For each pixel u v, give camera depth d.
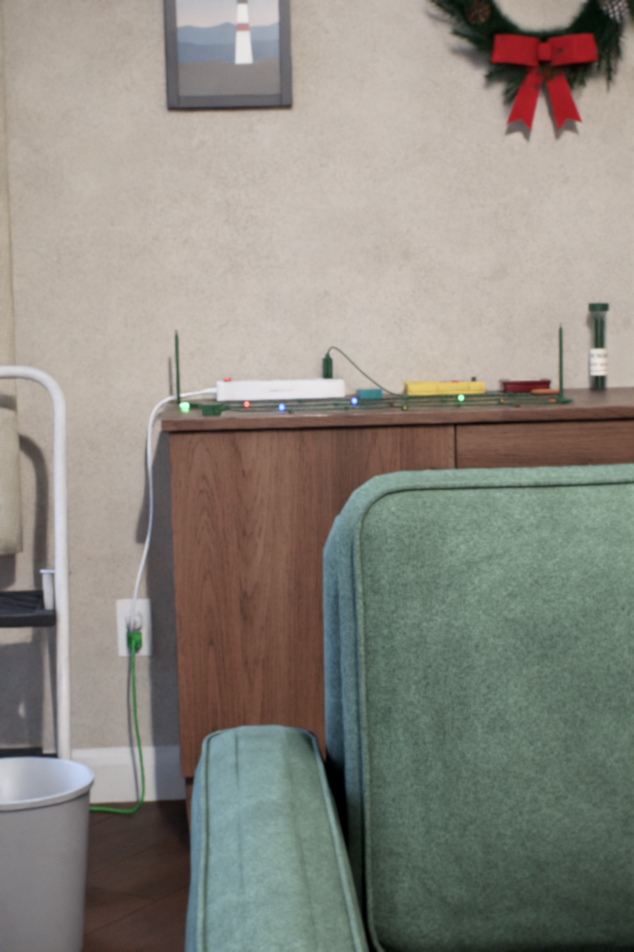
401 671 1.584
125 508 3.632
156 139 3.552
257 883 1.335
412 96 3.568
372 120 3.569
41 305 3.577
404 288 3.611
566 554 1.586
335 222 3.588
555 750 1.567
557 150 3.595
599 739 1.570
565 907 1.575
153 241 3.574
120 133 3.547
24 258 3.565
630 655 1.574
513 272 3.618
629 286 3.634
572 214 3.611
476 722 1.568
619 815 1.567
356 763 1.609
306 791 1.593
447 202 3.595
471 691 1.570
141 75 3.536
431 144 3.581
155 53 3.532
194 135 3.555
